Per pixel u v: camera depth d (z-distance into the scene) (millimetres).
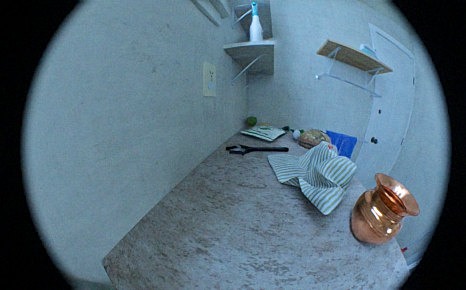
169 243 101
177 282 51
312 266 63
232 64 401
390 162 383
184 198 192
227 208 179
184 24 117
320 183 157
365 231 50
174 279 53
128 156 112
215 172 281
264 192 214
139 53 78
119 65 60
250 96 782
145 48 82
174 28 105
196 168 294
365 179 615
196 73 223
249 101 803
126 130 104
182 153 240
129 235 85
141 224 114
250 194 211
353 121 528
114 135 86
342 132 609
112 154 85
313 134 387
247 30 441
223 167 303
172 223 135
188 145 258
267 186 231
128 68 75
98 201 56
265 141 495
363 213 67
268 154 375
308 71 540
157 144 168
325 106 599
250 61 436
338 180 124
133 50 67
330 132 594
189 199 191
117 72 62
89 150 50
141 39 67
